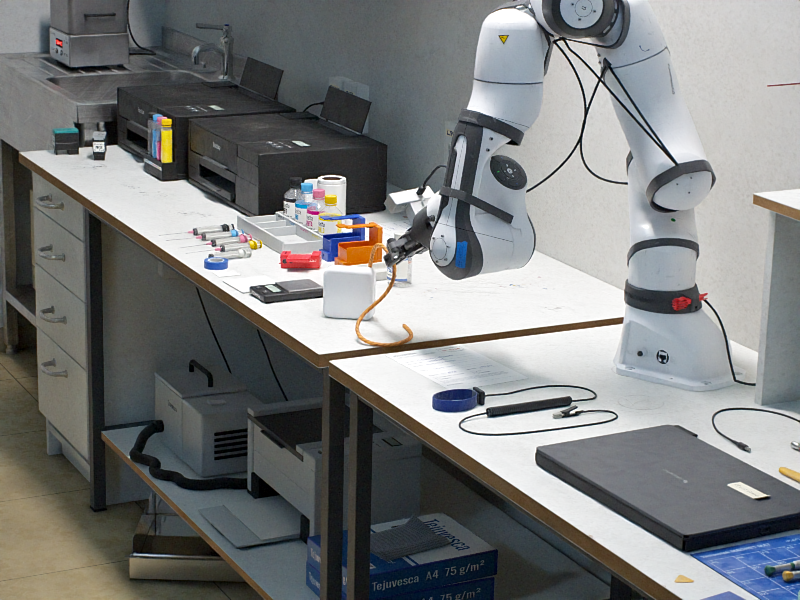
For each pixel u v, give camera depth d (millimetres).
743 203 3393
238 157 4263
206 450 4342
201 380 4516
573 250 3911
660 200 3132
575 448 2838
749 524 2584
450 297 3683
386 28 4553
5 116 5539
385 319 3533
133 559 4300
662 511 2613
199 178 4471
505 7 3119
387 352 3385
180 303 4687
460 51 4246
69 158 4793
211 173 4500
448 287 3750
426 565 3685
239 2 5332
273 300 3614
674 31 3525
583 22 3036
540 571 3922
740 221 3406
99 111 4949
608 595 3820
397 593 3669
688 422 3036
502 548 4029
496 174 3145
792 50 3231
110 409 4676
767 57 3292
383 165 4296
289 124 4483
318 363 3331
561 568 3939
